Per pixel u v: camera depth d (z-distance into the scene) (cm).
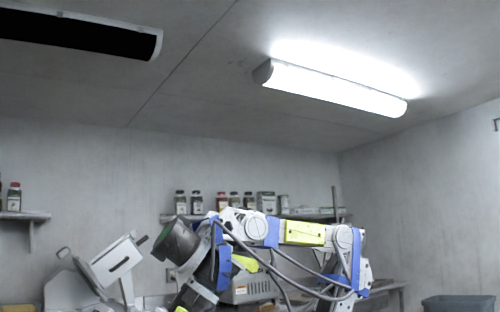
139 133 282.4
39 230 227.6
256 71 193.5
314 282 338.5
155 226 273.0
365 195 359.4
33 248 222.6
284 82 191.4
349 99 218.6
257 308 234.8
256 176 332.9
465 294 258.4
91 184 254.0
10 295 207.7
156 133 290.1
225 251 55.2
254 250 275.9
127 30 144.0
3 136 226.6
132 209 266.4
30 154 234.7
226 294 250.7
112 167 265.1
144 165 279.0
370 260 346.5
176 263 54.2
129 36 144.7
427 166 301.2
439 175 290.4
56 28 129.5
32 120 239.8
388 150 338.8
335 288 62.3
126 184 268.1
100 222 251.6
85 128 260.0
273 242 58.9
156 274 264.7
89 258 241.7
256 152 338.9
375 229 345.1
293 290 320.1
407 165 319.3
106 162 263.4
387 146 340.1
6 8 118.0
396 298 315.3
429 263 290.8
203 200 299.4
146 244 266.1
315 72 199.2
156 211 276.1
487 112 255.1
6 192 220.8
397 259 319.7
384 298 285.9
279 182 345.5
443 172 287.3
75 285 199.6
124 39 144.2
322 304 66.1
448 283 272.9
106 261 184.1
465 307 231.2
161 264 268.6
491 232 246.3
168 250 53.0
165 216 277.8
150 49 151.5
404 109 246.0
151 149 284.9
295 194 352.8
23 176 229.2
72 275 200.1
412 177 313.8
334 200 294.4
